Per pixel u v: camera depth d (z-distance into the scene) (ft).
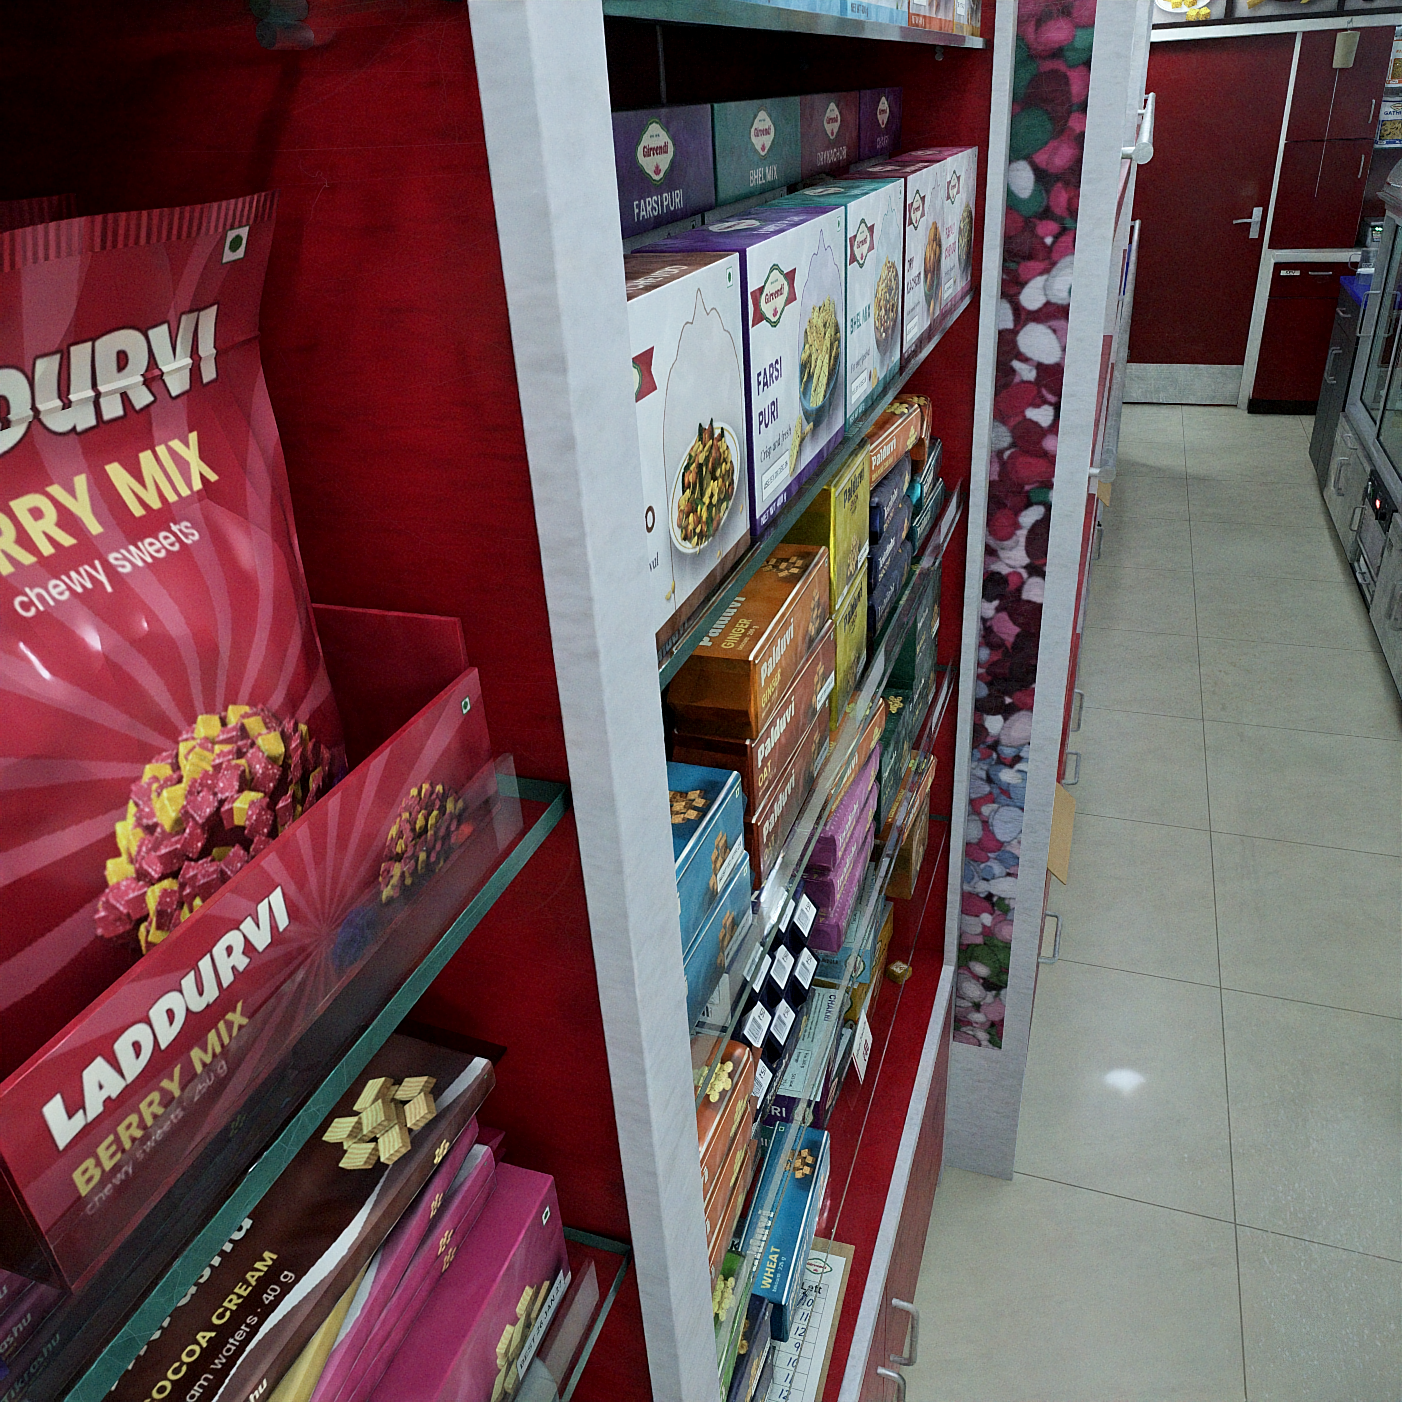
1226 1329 5.773
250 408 1.050
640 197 2.039
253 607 0.964
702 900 2.050
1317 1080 7.144
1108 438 4.970
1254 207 19.441
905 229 2.988
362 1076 1.442
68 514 0.857
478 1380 1.403
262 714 0.971
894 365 3.038
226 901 0.877
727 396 1.777
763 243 1.859
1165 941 8.367
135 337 0.896
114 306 0.863
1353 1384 5.490
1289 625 12.871
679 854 1.956
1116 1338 5.769
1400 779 10.031
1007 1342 5.786
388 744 1.067
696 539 1.715
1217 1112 6.976
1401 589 11.001
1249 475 17.571
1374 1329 5.722
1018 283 4.369
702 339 1.645
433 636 1.191
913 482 3.938
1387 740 10.609
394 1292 1.324
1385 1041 7.390
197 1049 0.863
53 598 0.827
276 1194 1.290
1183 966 8.124
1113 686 11.853
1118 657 12.426
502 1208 1.523
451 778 1.177
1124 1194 6.508
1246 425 19.970
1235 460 18.266
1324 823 9.527
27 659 0.799
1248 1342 5.706
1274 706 11.290
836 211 2.266
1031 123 4.104
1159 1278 6.041
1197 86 18.916
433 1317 1.390
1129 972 8.104
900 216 2.898
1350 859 9.081
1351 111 18.211
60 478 0.857
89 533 0.867
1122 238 7.879
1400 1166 6.553
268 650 0.979
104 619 0.851
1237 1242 6.197
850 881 3.555
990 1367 5.679
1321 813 9.655
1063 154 4.116
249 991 0.913
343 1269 1.210
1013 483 4.734
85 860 0.851
